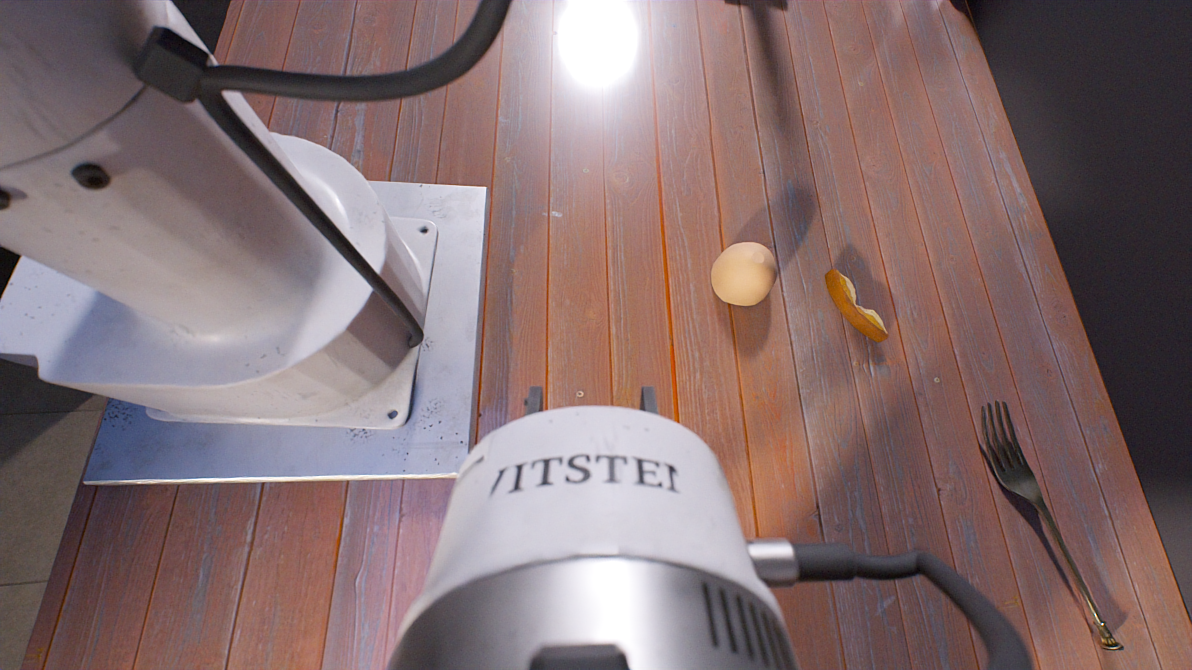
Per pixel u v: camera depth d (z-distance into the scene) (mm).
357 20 368
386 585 251
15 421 925
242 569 245
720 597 76
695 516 103
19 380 949
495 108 358
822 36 427
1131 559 307
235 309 182
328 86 111
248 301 182
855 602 277
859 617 275
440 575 95
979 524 301
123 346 189
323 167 225
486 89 362
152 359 189
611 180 350
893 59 429
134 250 139
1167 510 310
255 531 251
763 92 397
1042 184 392
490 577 77
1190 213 301
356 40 362
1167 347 311
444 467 260
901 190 381
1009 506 308
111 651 228
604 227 337
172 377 187
